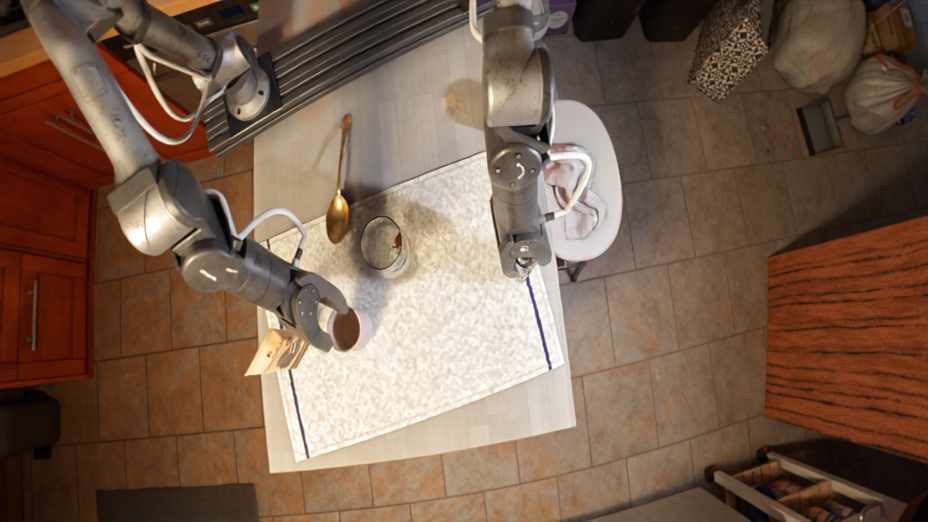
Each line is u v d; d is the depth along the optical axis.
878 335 1.070
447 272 0.742
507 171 0.424
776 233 1.707
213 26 0.987
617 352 1.630
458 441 0.704
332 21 0.776
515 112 0.363
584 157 0.470
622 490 1.550
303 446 0.695
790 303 1.500
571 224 1.056
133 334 1.620
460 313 0.732
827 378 1.259
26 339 1.234
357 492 1.544
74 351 1.442
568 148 1.023
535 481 1.558
